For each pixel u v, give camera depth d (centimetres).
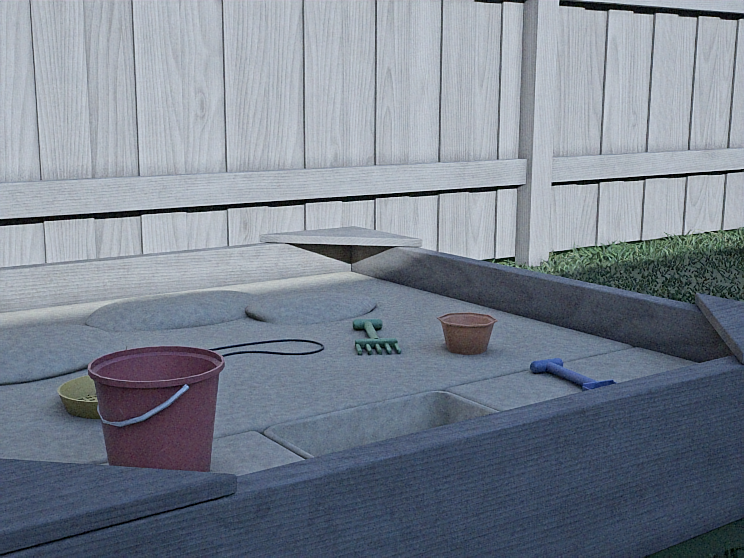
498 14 339.9
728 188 429.8
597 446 123.5
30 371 161.3
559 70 359.3
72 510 84.7
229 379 162.3
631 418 126.6
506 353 179.5
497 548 115.6
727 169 419.8
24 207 250.6
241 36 283.2
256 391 155.9
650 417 128.8
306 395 153.9
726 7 402.3
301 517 98.2
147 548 88.7
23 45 250.0
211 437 118.2
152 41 268.1
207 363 121.9
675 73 399.3
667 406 130.6
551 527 120.7
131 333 193.1
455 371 167.6
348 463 101.5
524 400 152.0
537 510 118.7
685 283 322.4
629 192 394.3
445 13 324.9
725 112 422.3
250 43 285.2
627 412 125.9
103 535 86.0
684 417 133.2
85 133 261.2
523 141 350.9
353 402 150.5
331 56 301.8
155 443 112.1
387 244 245.6
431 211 336.1
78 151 260.9
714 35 407.8
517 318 207.6
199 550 91.9
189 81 277.4
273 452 129.4
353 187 308.7
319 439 144.5
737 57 419.0
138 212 274.6
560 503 121.0
